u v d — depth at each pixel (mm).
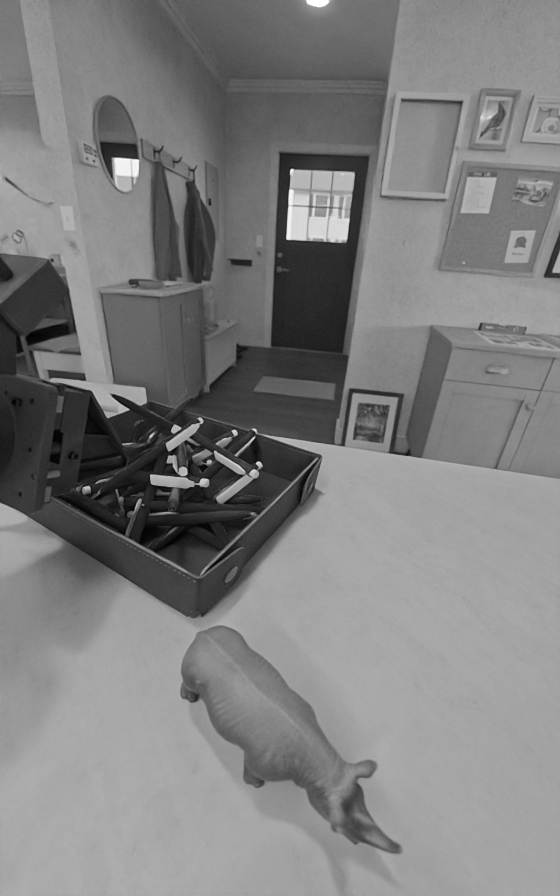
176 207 2865
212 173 3459
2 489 203
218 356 3219
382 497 419
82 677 226
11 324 191
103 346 2195
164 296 2039
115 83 1956
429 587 306
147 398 2351
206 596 259
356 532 363
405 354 2052
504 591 306
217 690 179
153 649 246
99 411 244
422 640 263
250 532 294
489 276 1809
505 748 204
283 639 258
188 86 2770
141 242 2445
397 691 230
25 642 243
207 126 3220
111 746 195
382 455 509
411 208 1733
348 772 154
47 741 195
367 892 152
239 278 4306
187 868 156
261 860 160
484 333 1790
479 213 1686
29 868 152
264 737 162
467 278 1829
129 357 2239
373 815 176
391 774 191
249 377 3493
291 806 177
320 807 155
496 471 487
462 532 372
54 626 255
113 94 1955
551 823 174
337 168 3664
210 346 2953
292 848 164
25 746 192
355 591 299
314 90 3385
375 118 3425
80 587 286
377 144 3516
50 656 236
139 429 365
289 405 2915
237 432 449
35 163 4072
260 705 170
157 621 264
